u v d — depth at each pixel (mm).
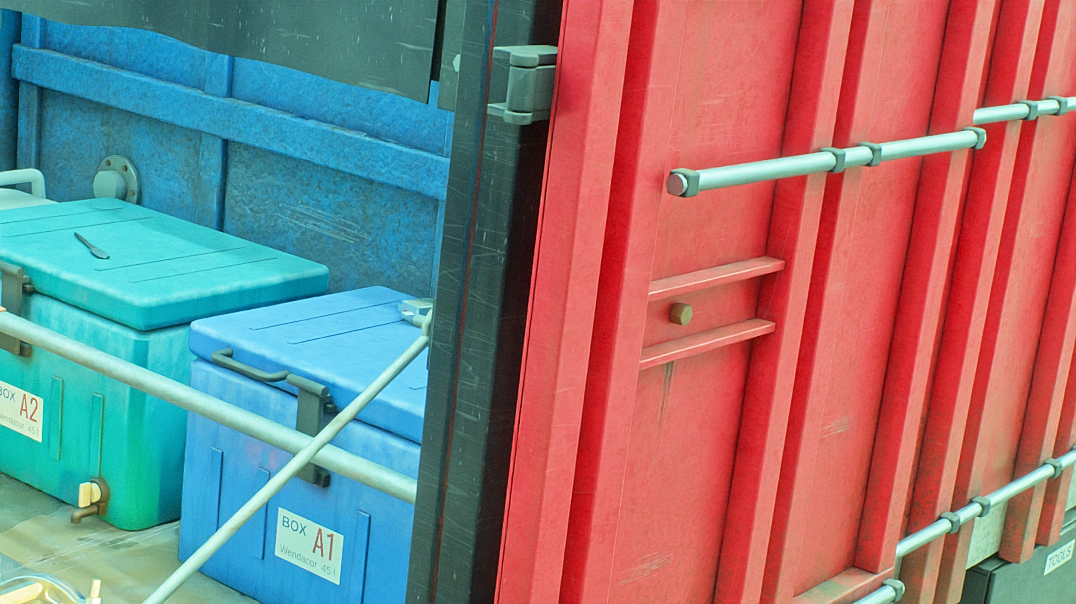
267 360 2549
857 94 2352
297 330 2655
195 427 2668
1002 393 3449
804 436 2482
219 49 2356
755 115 2248
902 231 2669
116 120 3543
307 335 2636
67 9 2529
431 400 2108
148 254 2981
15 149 3775
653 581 2342
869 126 2401
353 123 3143
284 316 2718
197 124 3360
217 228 3386
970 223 3081
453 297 2064
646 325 2170
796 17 2267
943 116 2629
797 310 2371
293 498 2555
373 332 2689
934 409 3173
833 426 2652
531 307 1973
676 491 2330
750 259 2322
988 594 3609
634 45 1966
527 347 1986
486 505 2097
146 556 2749
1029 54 3014
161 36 3425
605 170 1939
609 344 2045
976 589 3624
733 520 2446
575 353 1982
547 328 1963
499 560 2055
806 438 2489
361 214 3162
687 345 2207
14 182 3451
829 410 2627
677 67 1999
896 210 2635
